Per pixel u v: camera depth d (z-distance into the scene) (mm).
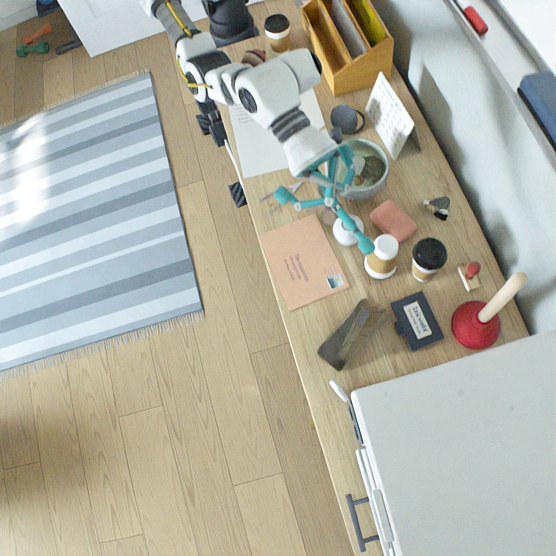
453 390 725
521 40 642
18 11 2596
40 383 1862
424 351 946
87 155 2219
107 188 2136
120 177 2147
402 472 693
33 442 1780
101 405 1803
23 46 2513
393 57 1234
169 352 1844
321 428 920
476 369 731
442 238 1023
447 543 648
